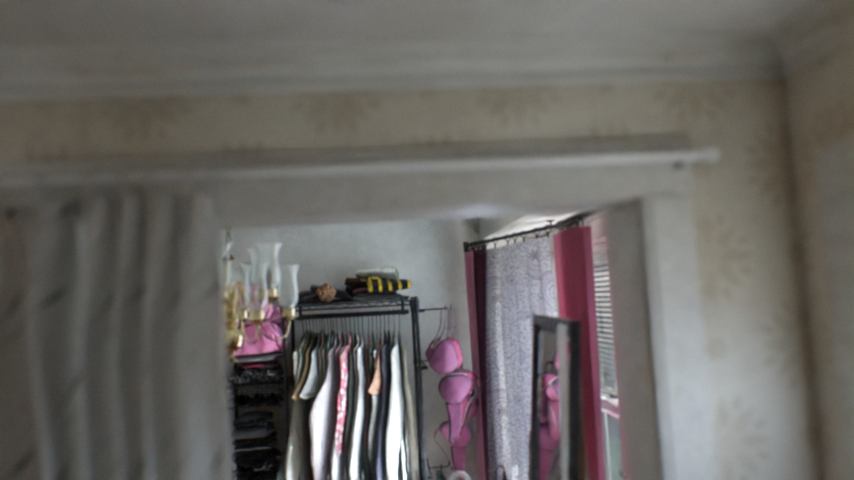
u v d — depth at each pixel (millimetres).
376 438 3246
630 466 1570
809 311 1464
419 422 3669
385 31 1340
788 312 1465
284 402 3427
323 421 3205
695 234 1465
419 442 3658
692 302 1428
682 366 1414
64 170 1357
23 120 1381
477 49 1407
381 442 3216
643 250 1453
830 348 1402
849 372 1323
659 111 1483
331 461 3166
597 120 1471
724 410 1436
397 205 1402
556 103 1468
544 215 2740
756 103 1502
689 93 1492
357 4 1212
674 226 1439
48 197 1350
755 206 1481
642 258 1452
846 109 1323
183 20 1240
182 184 1372
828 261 1368
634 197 1462
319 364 3281
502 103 1459
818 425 1448
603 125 1471
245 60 1387
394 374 3282
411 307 3721
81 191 1356
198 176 1332
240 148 1409
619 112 1476
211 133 1407
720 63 1489
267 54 1373
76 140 1385
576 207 1540
